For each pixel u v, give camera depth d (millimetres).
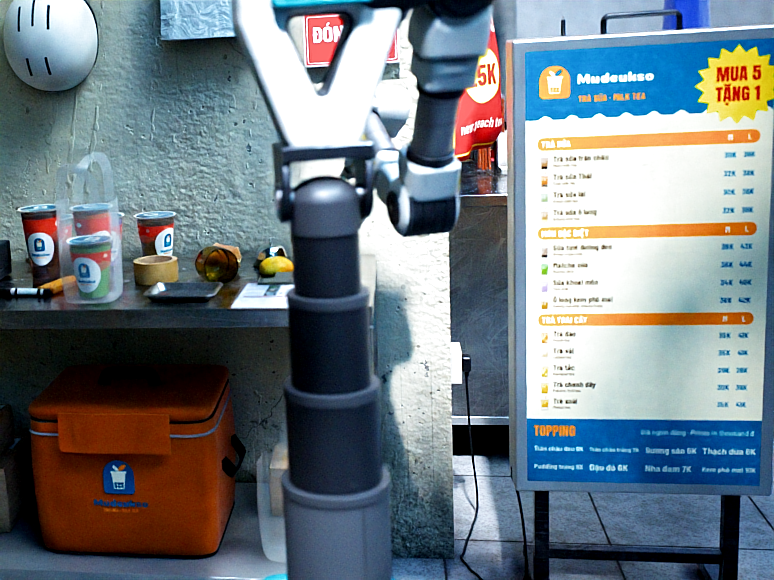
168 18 2415
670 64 2048
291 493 1574
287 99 1471
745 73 2025
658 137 2078
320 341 1516
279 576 1782
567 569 2516
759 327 2109
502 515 2810
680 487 2202
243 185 2521
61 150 2593
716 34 2023
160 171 2554
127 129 2550
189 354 2630
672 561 2283
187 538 2257
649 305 2143
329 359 1518
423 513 2590
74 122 2573
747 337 2118
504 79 10237
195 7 2397
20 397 2745
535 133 2122
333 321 1507
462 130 2505
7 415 2531
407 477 2581
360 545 1551
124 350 2662
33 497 2625
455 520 2799
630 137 2088
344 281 1510
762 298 2098
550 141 2119
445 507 2576
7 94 2593
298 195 1507
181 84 2503
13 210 2648
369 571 1564
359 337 1524
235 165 2515
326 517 1544
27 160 2616
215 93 2492
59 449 2276
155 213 2500
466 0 1468
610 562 2535
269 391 2608
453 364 2638
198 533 2252
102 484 2269
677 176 2085
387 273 2494
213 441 2239
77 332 2678
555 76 2094
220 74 2481
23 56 2425
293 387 1572
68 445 2249
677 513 2758
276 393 2605
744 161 2056
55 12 2406
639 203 2109
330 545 1551
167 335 2632
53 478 2291
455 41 1504
